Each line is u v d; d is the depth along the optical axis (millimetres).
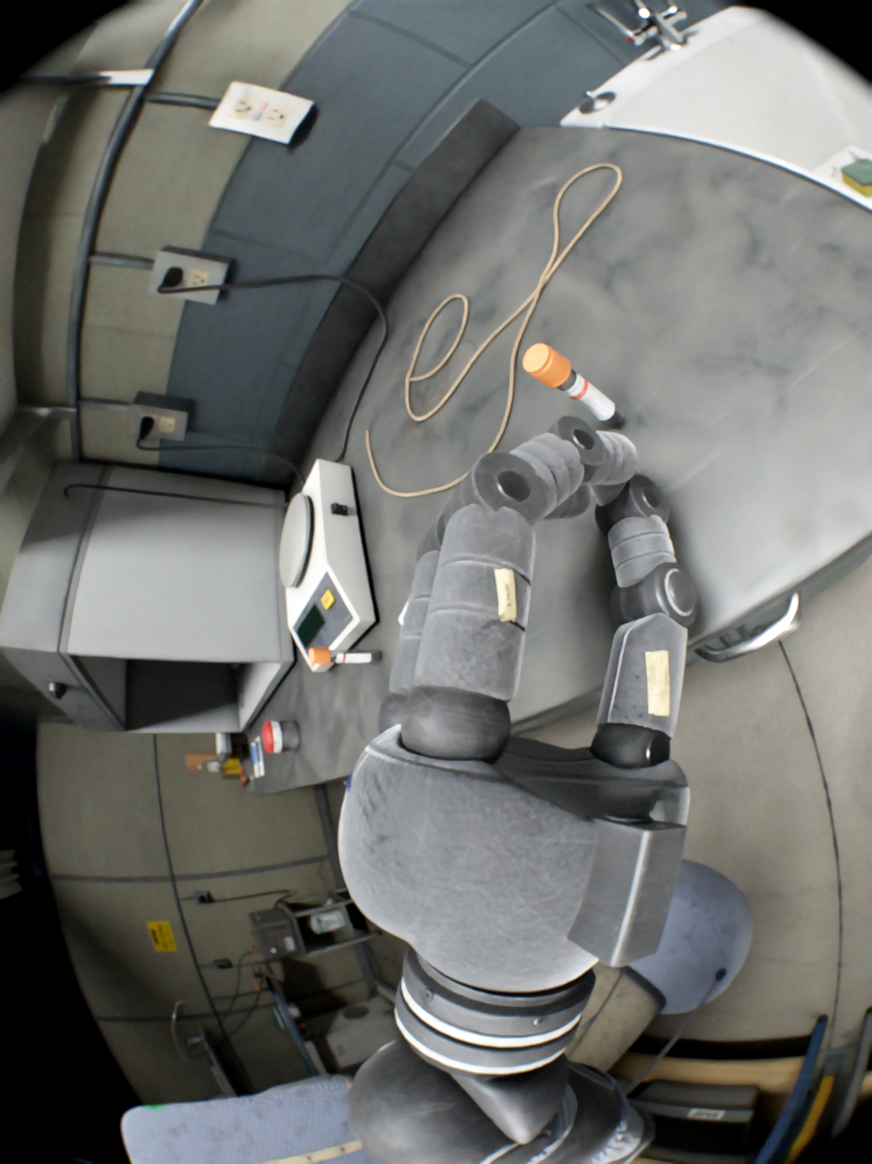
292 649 669
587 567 218
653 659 117
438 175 327
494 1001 59
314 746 583
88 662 548
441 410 354
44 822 1448
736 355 137
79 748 1913
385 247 426
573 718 1195
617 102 162
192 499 681
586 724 1152
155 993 1218
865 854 377
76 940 1102
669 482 176
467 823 65
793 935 444
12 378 302
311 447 723
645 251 169
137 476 620
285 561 517
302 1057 1303
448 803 67
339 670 506
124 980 1140
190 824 2188
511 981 60
